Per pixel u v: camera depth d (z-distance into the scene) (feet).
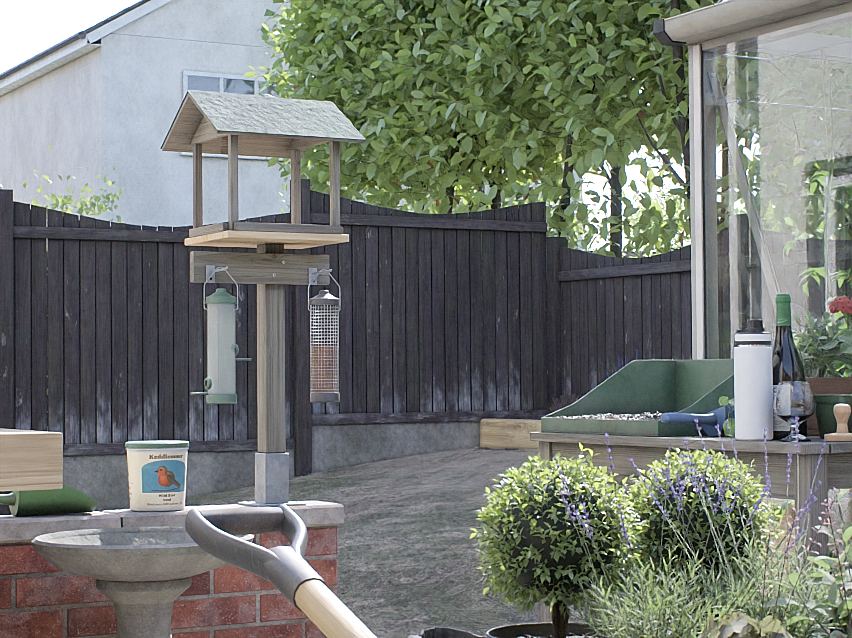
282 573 6.577
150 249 35.645
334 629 6.216
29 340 34.389
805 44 15.372
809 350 12.526
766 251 15.062
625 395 14.289
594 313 38.875
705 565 7.901
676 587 7.049
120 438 35.218
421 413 38.469
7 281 34.038
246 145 13.994
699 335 14.771
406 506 30.423
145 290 35.568
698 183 14.798
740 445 11.667
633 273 37.515
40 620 12.490
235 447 36.333
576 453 13.487
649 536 8.004
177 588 11.575
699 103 14.798
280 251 13.611
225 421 36.318
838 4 13.371
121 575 11.249
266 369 13.525
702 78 14.806
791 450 11.233
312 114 13.535
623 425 12.945
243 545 6.741
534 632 8.024
